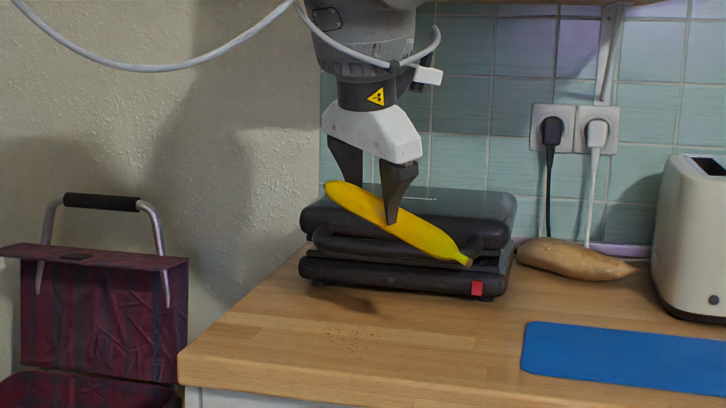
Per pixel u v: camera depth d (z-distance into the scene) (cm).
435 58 141.7
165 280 148.2
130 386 152.0
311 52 146.4
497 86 140.3
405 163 83.3
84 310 153.0
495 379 91.3
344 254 118.8
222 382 95.6
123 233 162.6
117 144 158.9
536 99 139.3
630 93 135.7
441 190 131.4
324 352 97.5
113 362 152.8
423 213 115.6
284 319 107.9
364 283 118.1
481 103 141.5
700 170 112.8
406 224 89.9
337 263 118.5
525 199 143.2
